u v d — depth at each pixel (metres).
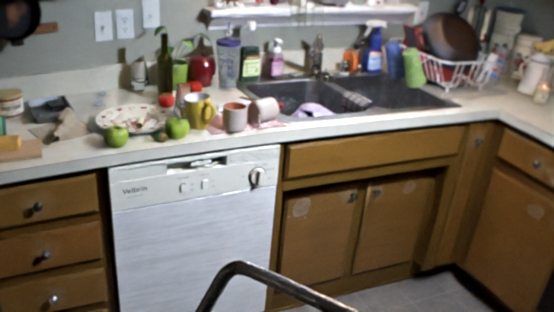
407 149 2.148
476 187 2.450
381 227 2.473
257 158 1.920
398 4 2.452
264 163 1.941
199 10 2.191
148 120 1.919
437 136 2.167
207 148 1.822
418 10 2.423
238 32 2.301
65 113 1.929
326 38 2.455
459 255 2.654
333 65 2.522
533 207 2.151
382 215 2.433
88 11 2.045
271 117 1.909
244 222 2.057
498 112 2.190
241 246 2.115
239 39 2.321
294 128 1.909
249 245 2.126
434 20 2.295
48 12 1.995
